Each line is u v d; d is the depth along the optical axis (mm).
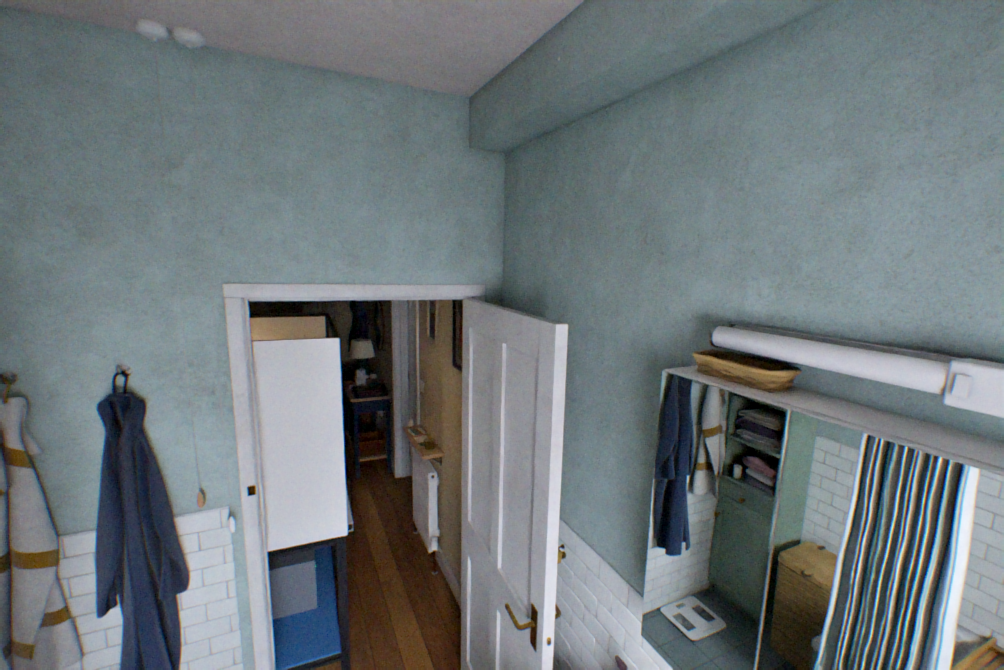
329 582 2882
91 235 1511
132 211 1547
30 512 1462
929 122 724
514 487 1699
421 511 3497
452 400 2974
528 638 1614
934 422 739
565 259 1685
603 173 1460
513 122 1619
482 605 2109
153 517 1605
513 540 1732
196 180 1609
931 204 727
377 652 2669
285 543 2169
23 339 1481
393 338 4530
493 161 2069
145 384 1642
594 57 1191
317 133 1747
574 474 1709
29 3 1319
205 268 1663
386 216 1907
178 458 1724
